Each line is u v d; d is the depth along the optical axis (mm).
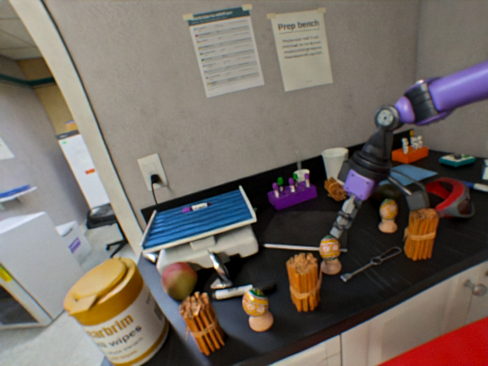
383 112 286
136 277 338
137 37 630
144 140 736
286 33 736
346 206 362
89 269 2245
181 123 751
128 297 311
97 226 2162
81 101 635
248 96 778
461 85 208
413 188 666
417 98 253
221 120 782
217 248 524
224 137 803
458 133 826
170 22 640
